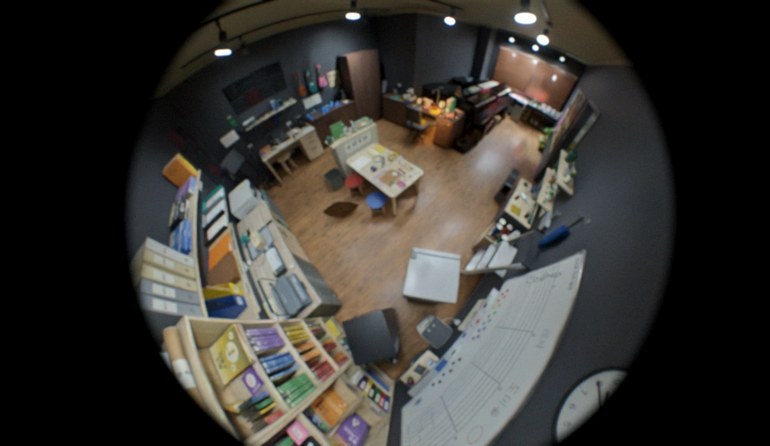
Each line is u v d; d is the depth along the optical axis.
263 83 2.046
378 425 0.720
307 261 2.130
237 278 0.855
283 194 3.062
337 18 2.011
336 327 1.719
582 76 2.342
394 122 4.318
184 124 1.227
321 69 2.687
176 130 0.997
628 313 0.202
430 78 3.620
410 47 2.705
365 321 1.042
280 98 2.499
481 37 3.406
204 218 1.140
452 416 0.481
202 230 1.031
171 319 0.268
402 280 2.209
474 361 0.794
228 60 1.302
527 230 1.759
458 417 0.451
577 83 2.654
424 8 1.802
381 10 1.981
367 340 0.971
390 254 2.409
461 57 3.758
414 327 1.878
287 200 2.974
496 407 0.370
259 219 1.849
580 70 2.332
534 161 3.540
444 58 3.387
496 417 0.324
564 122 2.580
